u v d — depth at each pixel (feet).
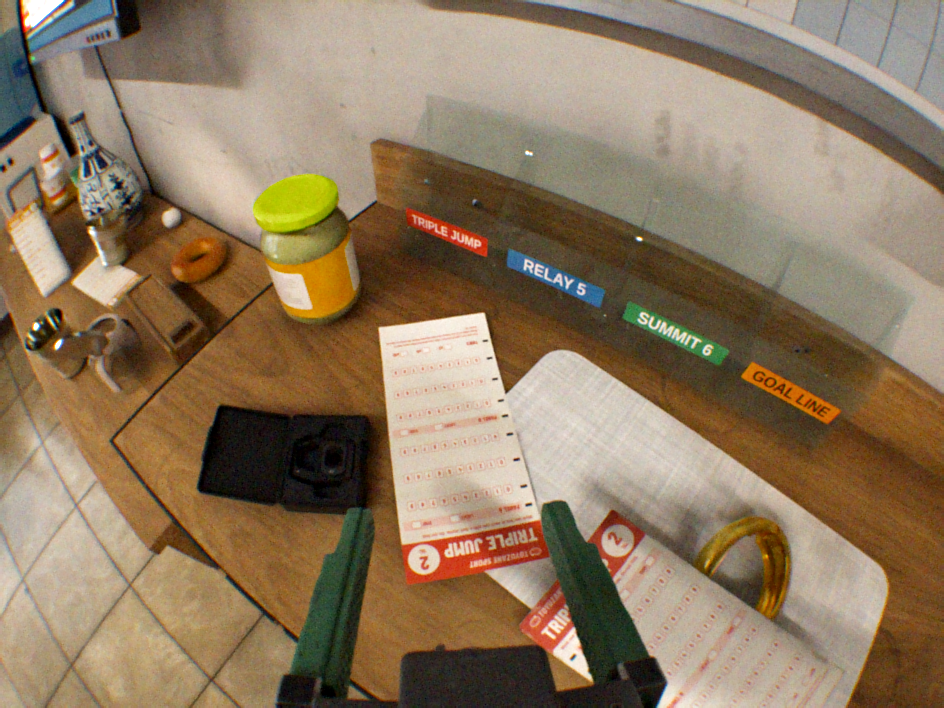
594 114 0.955
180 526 0.813
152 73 1.760
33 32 1.326
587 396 1.043
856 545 0.810
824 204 0.777
